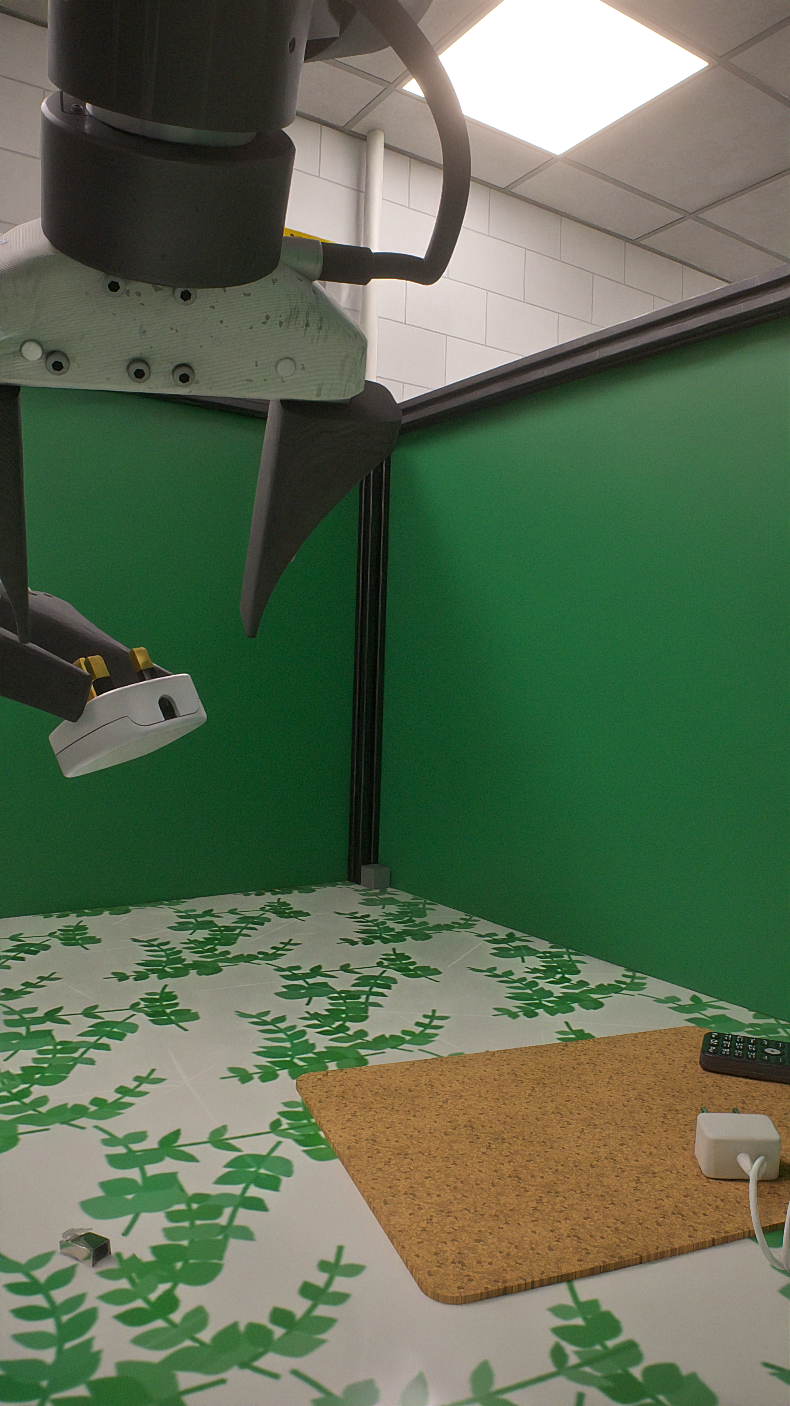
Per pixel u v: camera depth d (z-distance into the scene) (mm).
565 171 2907
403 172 2842
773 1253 450
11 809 1021
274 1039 712
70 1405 339
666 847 880
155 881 1119
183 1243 447
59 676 341
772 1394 354
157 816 1118
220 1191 496
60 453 1034
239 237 227
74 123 210
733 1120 527
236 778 1174
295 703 1217
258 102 208
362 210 2772
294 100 221
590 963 931
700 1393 355
